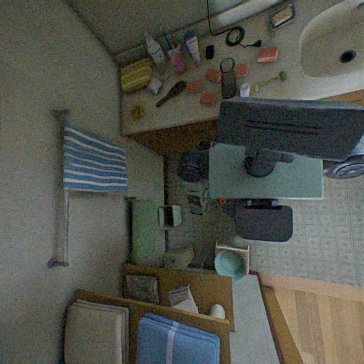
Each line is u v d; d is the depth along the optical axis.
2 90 0.607
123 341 0.657
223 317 0.835
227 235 1.644
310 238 1.415
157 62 1.076
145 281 1.012
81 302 0.762
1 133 0.594
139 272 1.074
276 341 0.813
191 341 0.544
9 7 0.652
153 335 0.584
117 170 1.019
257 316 0.977
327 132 0.227
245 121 0.262
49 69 0.757
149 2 0.864
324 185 1.403
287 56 0.854
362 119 0.209
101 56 1.055
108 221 1.038
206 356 0.522
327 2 0.815
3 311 0.585
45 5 0.771
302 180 0.427
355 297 1.310
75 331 0.695
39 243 0.680
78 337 0.689
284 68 0.855
